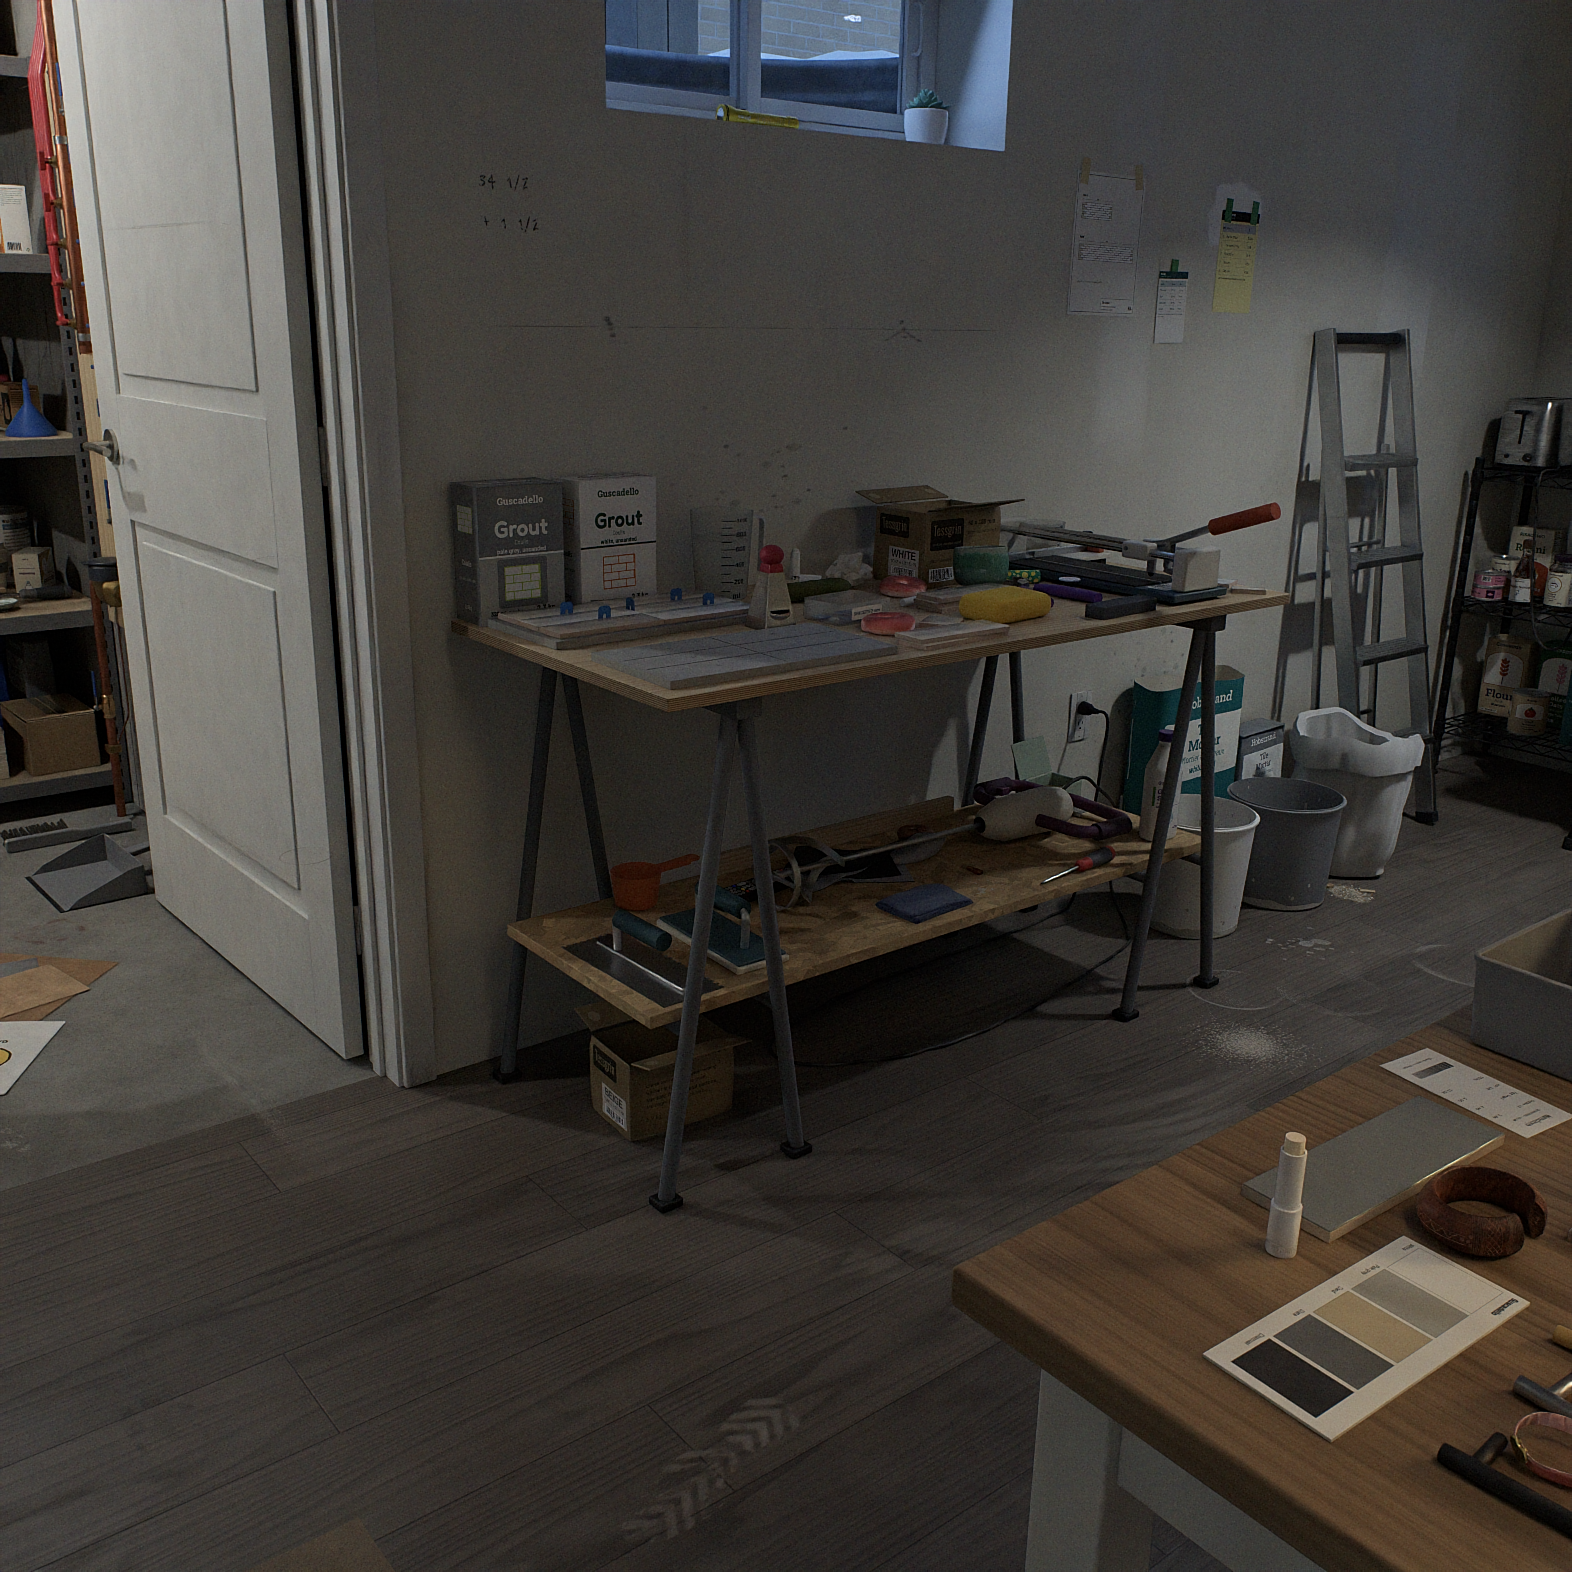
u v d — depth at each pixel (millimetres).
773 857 2818
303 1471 1742
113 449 2981
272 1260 2122
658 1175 2347
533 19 2277
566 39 2317
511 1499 1707
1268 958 3181
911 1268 2131
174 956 3090
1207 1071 2701
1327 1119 1064
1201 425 3508
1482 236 4053
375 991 2578
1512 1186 951
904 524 2760
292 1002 2809
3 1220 2201
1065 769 3509
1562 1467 745
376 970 2569
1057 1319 847
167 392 2744
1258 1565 812
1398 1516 713
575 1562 1623
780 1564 1626
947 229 2884
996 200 2944
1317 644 3866
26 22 3549
